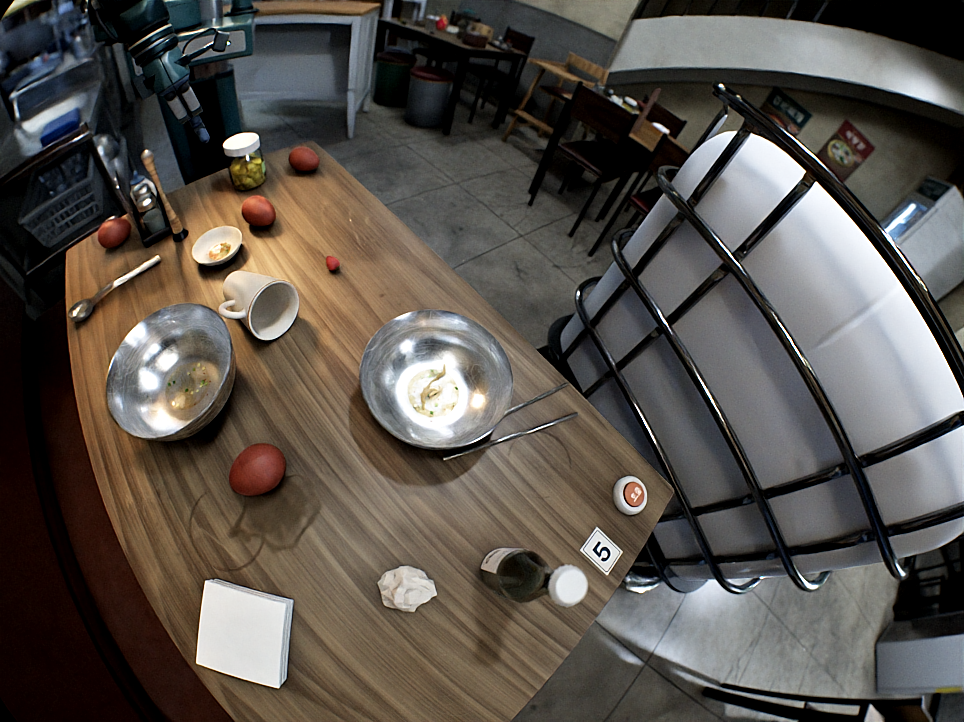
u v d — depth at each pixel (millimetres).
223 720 294
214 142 672
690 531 741
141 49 156
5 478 202
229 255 466
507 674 318
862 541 345
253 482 310
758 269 494
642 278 744
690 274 627
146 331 329
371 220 631
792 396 479
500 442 477
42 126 347
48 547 242
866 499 336
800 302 438
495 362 482
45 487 323
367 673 279
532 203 2083
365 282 551
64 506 342
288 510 349
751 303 522
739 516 606
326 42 1549
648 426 792
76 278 356
